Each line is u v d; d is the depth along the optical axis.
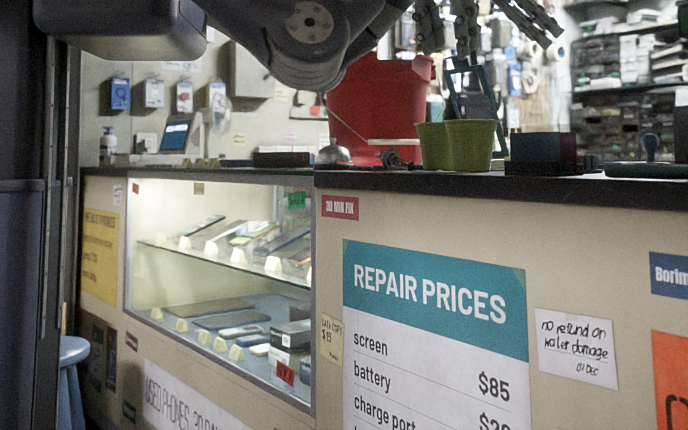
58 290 1.063
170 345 1.894
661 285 0.764
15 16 1.003
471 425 0.982
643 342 0.779
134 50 1.072
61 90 1.086
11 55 0.998
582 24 4.478
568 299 0.859
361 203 1.212
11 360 0.957
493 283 0.957
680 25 1.049
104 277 2.393
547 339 0.881
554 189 0.873
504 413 0.934
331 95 1.706
